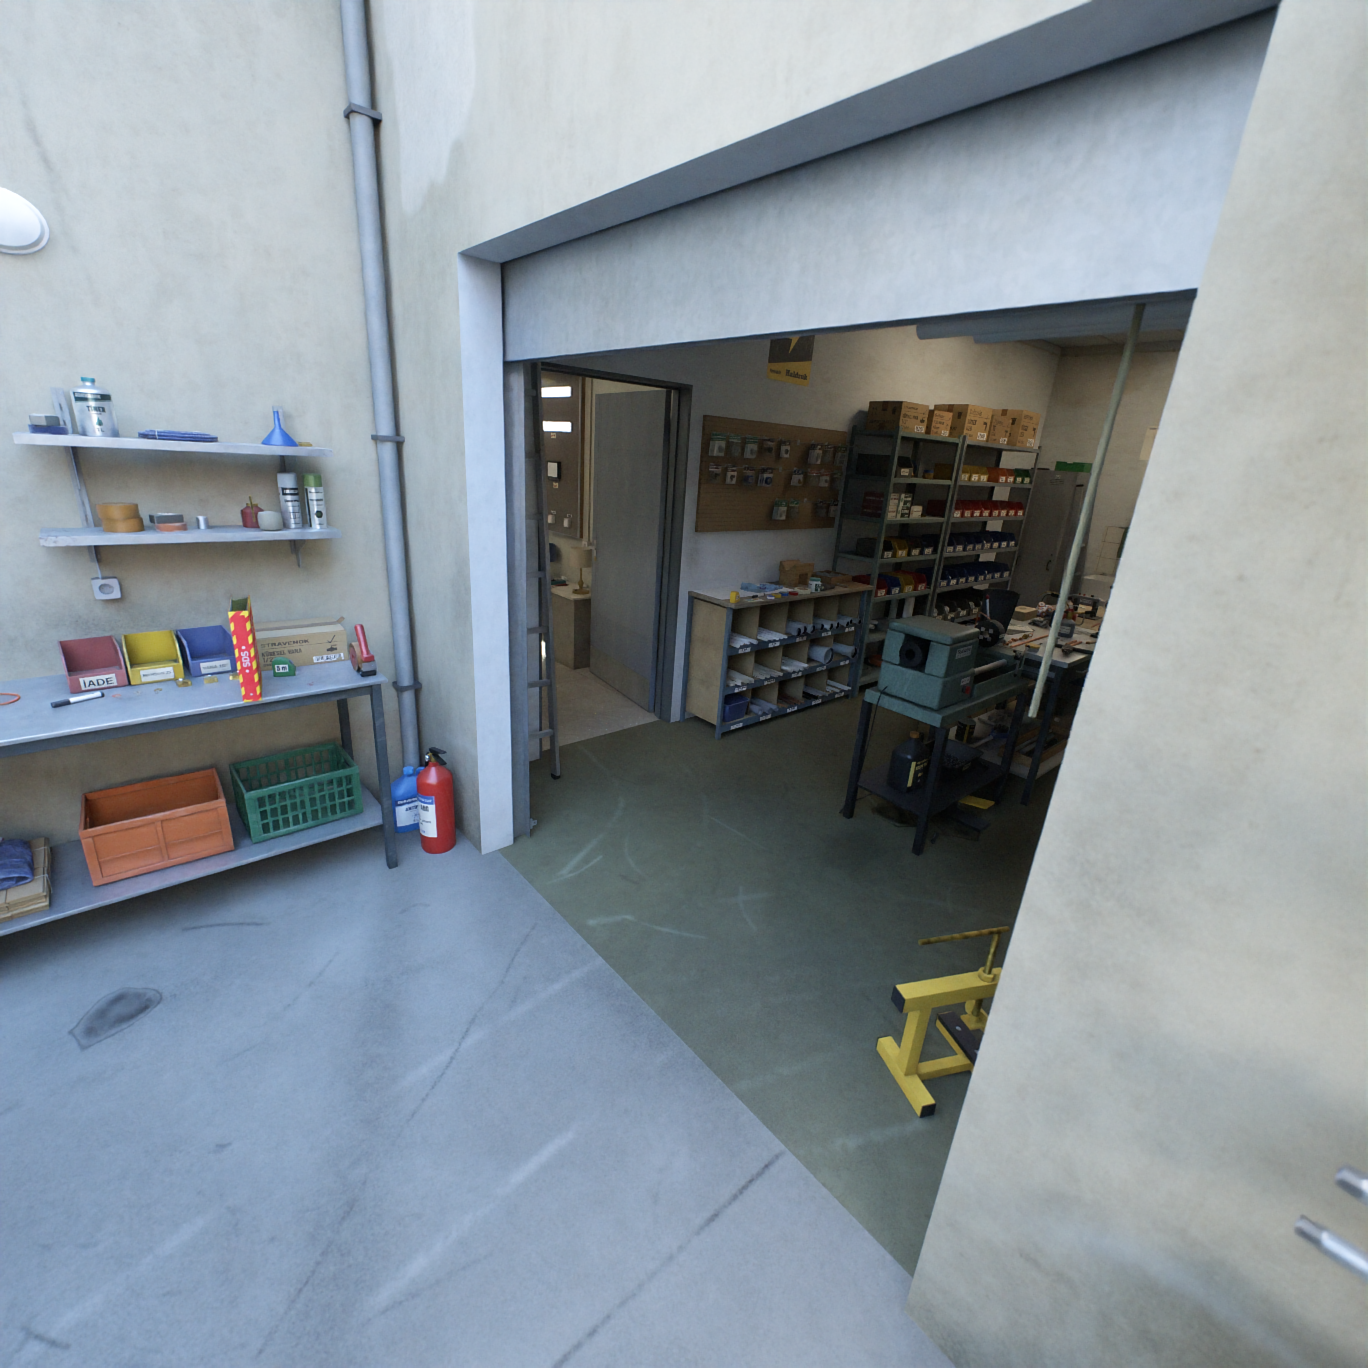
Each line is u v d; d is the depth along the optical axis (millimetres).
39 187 1977
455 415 2351
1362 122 668
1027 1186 1160
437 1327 1360
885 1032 2143
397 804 2966
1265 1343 922
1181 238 912
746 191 1444
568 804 3361
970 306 1135
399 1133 1730
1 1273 1397
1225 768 844
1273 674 793
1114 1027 1002
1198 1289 976
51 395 2120
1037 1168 1140
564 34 1560
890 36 1001
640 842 3081
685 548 4085
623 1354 1339
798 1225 1586
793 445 4413
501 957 2341
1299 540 756
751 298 1483
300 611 2778
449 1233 1522
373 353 2605
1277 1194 881
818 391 4451
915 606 5750
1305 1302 878
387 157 2408
